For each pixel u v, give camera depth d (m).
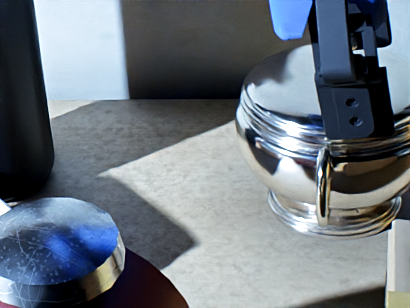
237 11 0.675
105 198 0.614
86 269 0.368
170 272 0.549
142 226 0.586
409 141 0.514
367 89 0.471
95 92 0.728
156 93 0.718
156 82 0.714
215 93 0.709
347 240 0.554
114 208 0.604
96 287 0.371
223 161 0.631
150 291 0.396
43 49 0.719
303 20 0.446
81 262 0.370
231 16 0.678
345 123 0.488
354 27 0.458
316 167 0.516
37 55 0.595
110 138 0.669
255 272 0.541
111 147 0.660
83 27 0.704
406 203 0.574
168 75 0.709
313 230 0.558
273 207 0.580
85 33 0.706
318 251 0.549
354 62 0.442
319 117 0.516
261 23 0.676
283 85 0.544
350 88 0.473
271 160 0.532
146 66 0.709
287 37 0.456
